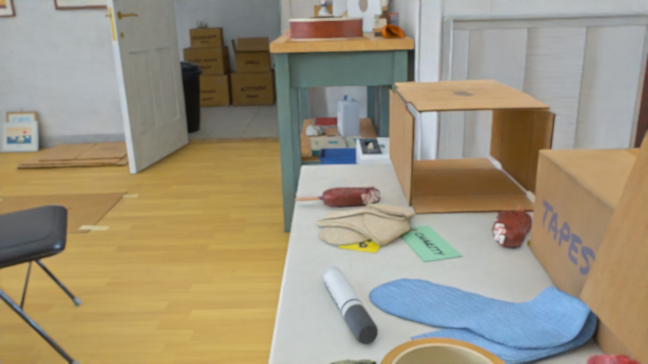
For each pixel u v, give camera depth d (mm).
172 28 4105
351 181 982
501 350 483
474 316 532
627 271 218
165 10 3989
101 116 4400
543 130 805
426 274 636
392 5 3275
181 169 3738
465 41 1855
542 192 637
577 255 534
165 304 2018
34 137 4359
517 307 541
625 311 215
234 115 5597
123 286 2160
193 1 6226
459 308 551
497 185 922
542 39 1851
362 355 492
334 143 3349
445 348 424
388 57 2395
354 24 2360
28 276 1753
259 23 6291
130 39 3530
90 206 3057
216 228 2708
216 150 4218
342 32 2346
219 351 1730
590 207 505
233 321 1894
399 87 980
